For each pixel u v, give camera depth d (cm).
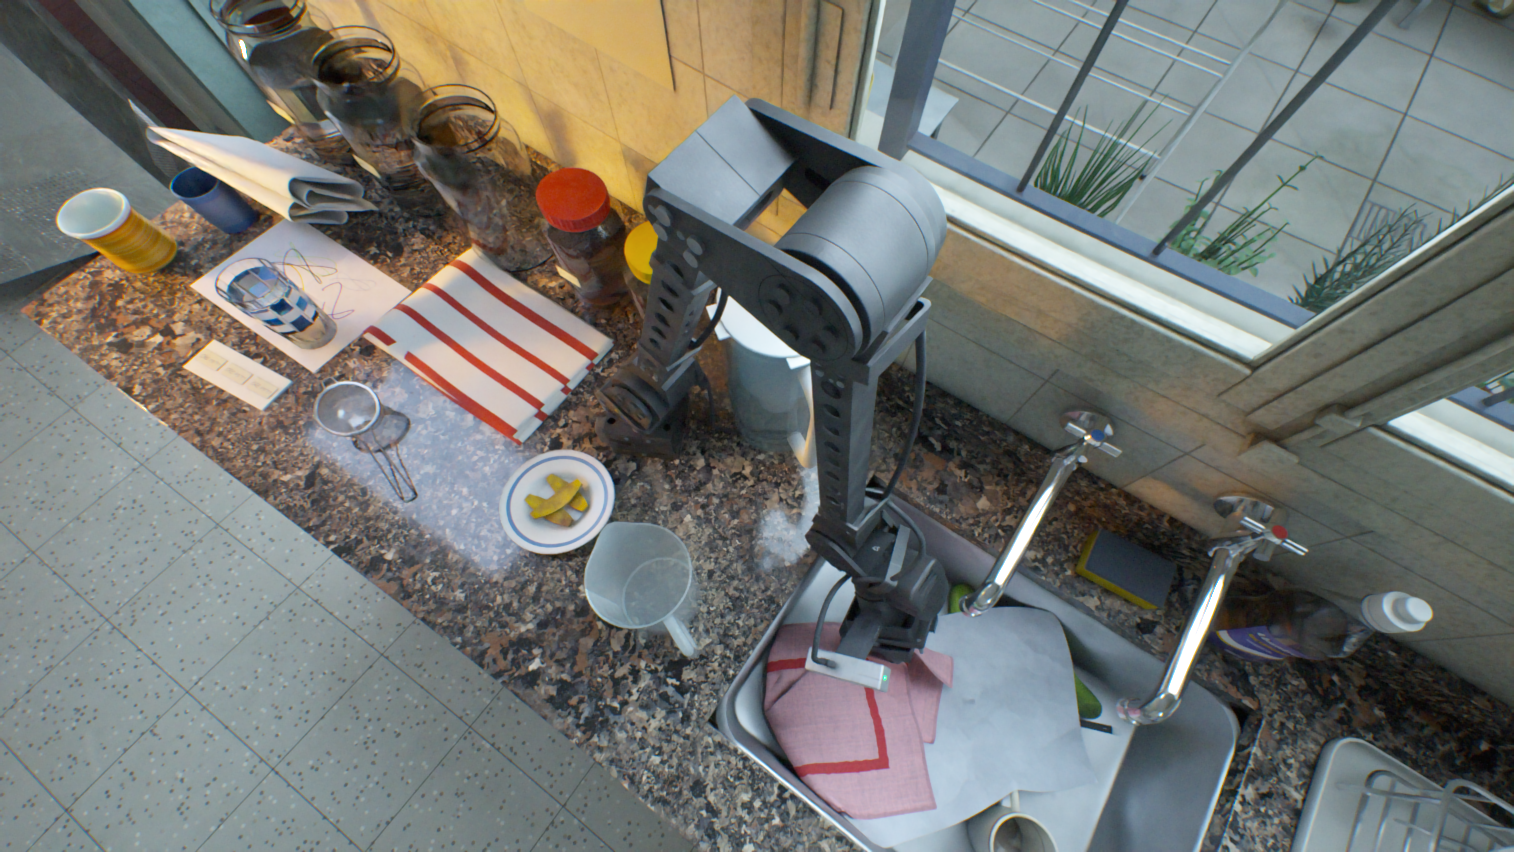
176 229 89.6
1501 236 33.2
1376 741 67.6
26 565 158.1
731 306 56.8
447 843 137.1
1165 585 70.2
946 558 85.6
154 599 155.6
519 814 139.2
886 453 78.9
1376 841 61.0
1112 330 51.9
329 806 139.5
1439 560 53.2
